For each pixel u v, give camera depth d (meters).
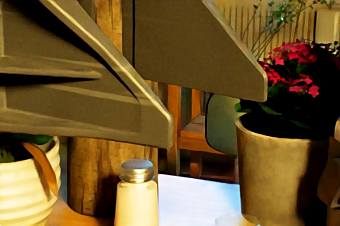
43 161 0.973
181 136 2.613
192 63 0.396
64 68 0.330
